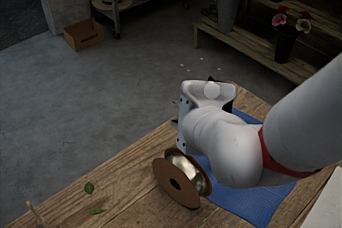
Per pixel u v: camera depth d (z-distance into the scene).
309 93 0.204
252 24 3.019
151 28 2.942
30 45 2.757
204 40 2.795
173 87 2.331
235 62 2.560
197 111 0.457
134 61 2.563
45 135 1.992
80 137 1.983
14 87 2.336
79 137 1.983
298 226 0.645
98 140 1.967
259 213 0.668
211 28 2.471
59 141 1.957
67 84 2.357
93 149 1.915
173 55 2.624
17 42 2.800
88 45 2.714
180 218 0.665
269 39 2.826
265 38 2.837
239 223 0.655
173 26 2.970
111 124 2.065
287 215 0.665
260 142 0.298
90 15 3.016
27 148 1.913
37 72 2.468
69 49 2.698
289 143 0.228
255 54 2.219
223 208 0.678
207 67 2.508
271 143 0.248
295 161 0.235
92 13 2.921
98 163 1.841
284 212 0.671
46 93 2.285
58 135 1.993
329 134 0.191
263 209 0.675
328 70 0.189
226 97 0.477
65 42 2.781
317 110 0.194
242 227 0.648
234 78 2.411
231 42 2.327
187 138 0.463
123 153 0.790
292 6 2.149
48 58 2.605
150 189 0.717
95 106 2.186
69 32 2.747
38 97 2.253
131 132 2.016
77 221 0.656
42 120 2.087
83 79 2.399
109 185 0.723
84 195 0.702
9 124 2.058
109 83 2.364
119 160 0.774
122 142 1.957
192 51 2.668
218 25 2.423
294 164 0.239
